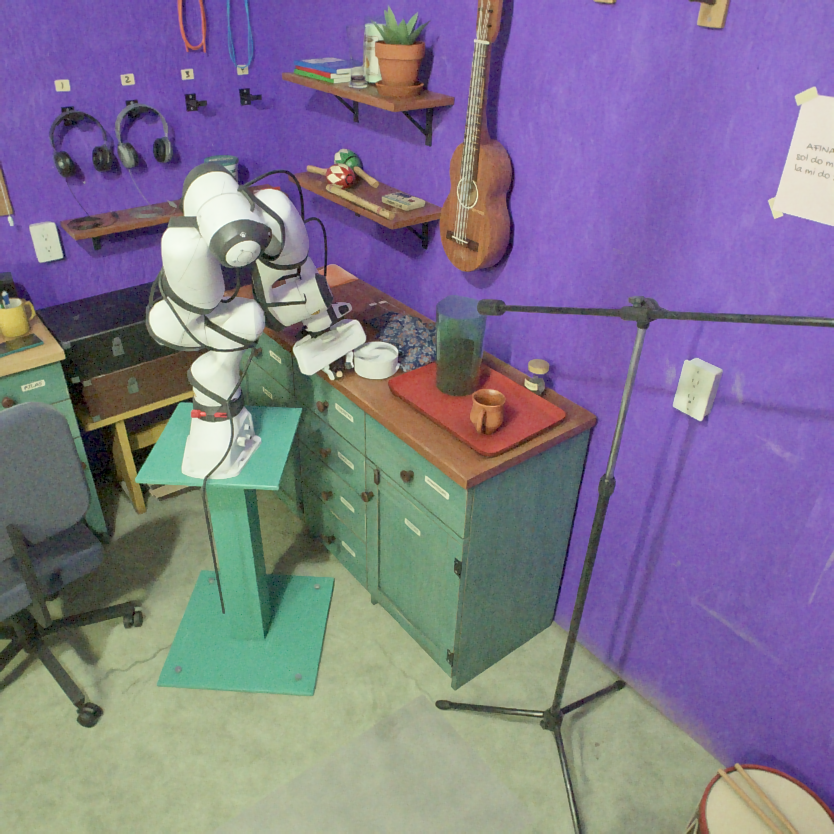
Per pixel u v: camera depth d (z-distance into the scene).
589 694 2.076
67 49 2.128
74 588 2.351
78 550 1.850
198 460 1.710
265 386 2.421
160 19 2.246
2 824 1.720
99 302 2.422
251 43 2.455
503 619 2.054
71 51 2.137
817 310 1.324
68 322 2.295
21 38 2.044
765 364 1.441
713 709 1.867
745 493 1.578
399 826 1.750
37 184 2.247
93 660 2.122
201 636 2.190
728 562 1.675
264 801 1.791
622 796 1.827
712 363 1.537
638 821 1.775
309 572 2.443
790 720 1.679
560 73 1.599
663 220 1.518
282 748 1.912
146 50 2.263
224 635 2.196
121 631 2.214
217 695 2.039
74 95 2.196
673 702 1.979
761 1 1.223
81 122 2.243
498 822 1.765
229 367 1.671
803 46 1.195
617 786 1.849
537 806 1.801
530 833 1.745
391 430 1.790
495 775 1.866
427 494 1.793
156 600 2.321
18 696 2.013
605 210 1.626
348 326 1.896
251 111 2.565
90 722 1.922
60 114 2.159
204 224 1.341
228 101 2.498
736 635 1.727
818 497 1.443
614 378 1.769
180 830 1.726
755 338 1.440
